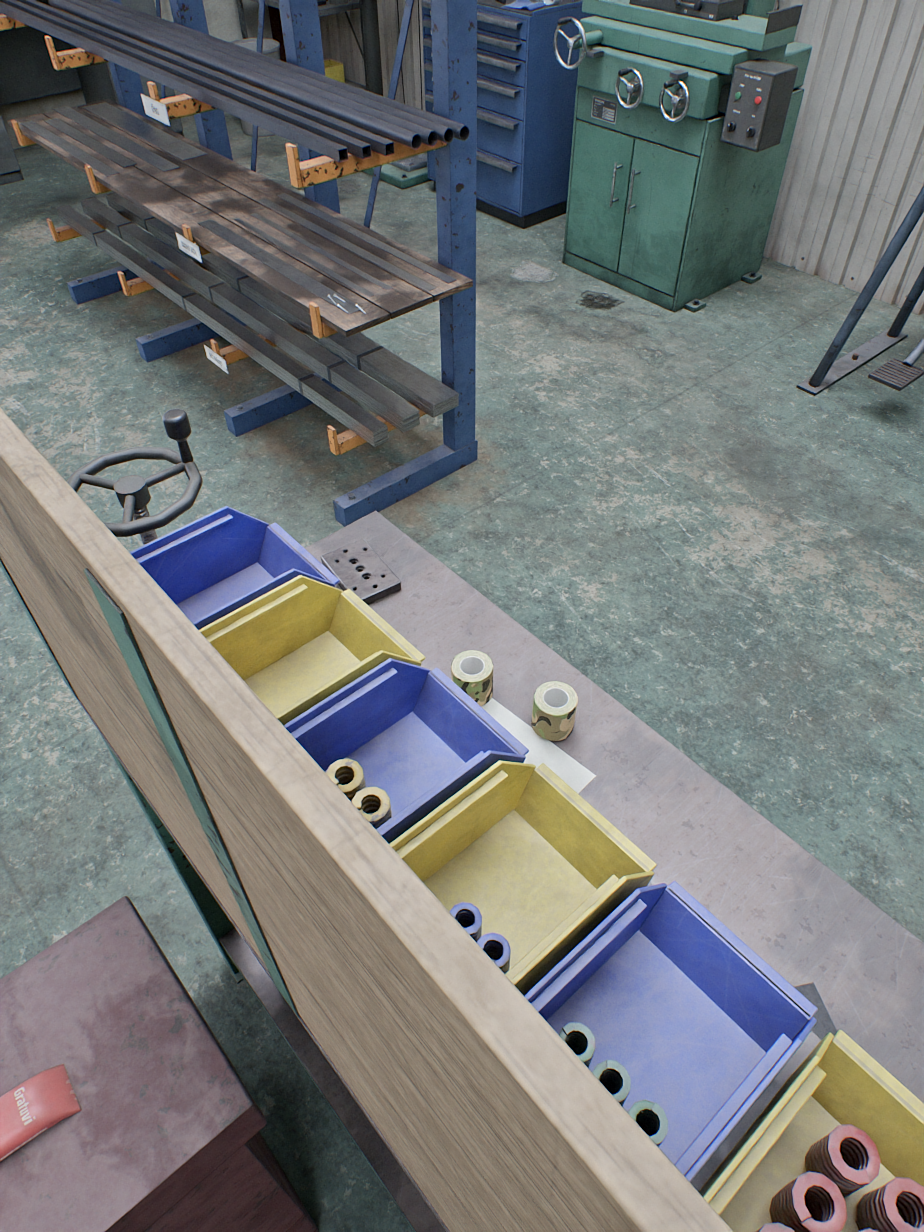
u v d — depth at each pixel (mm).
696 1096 451
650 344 3323
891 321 3436
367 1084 588
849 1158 418
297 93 2140
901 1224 379
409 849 484
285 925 496
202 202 2610
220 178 2754
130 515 726
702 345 3314
